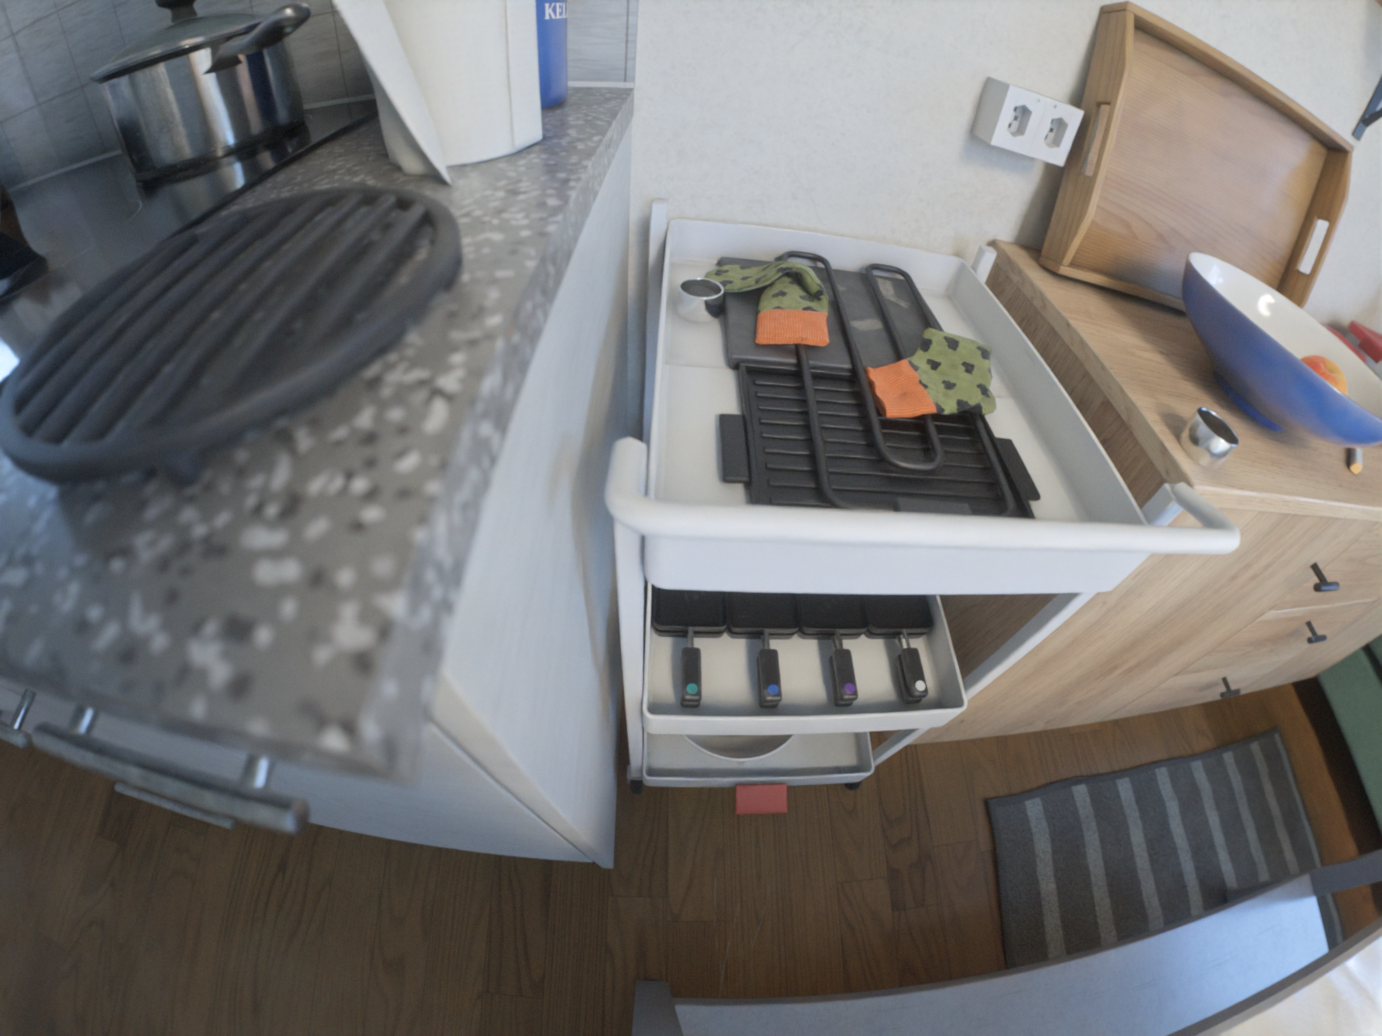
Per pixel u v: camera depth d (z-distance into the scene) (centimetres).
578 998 65.0
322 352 11.8
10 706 35.9
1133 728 99.2
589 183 28.3
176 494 10.7
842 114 49.6
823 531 22.9
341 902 68.4
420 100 21.4
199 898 62.1
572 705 34.8
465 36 21.7
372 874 72.5
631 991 66.6
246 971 56.8
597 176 30.9
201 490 10.9
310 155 30.2
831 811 88.0
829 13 41.6
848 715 54.2
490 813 31.8
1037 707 71.4
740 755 78.8
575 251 27.0
